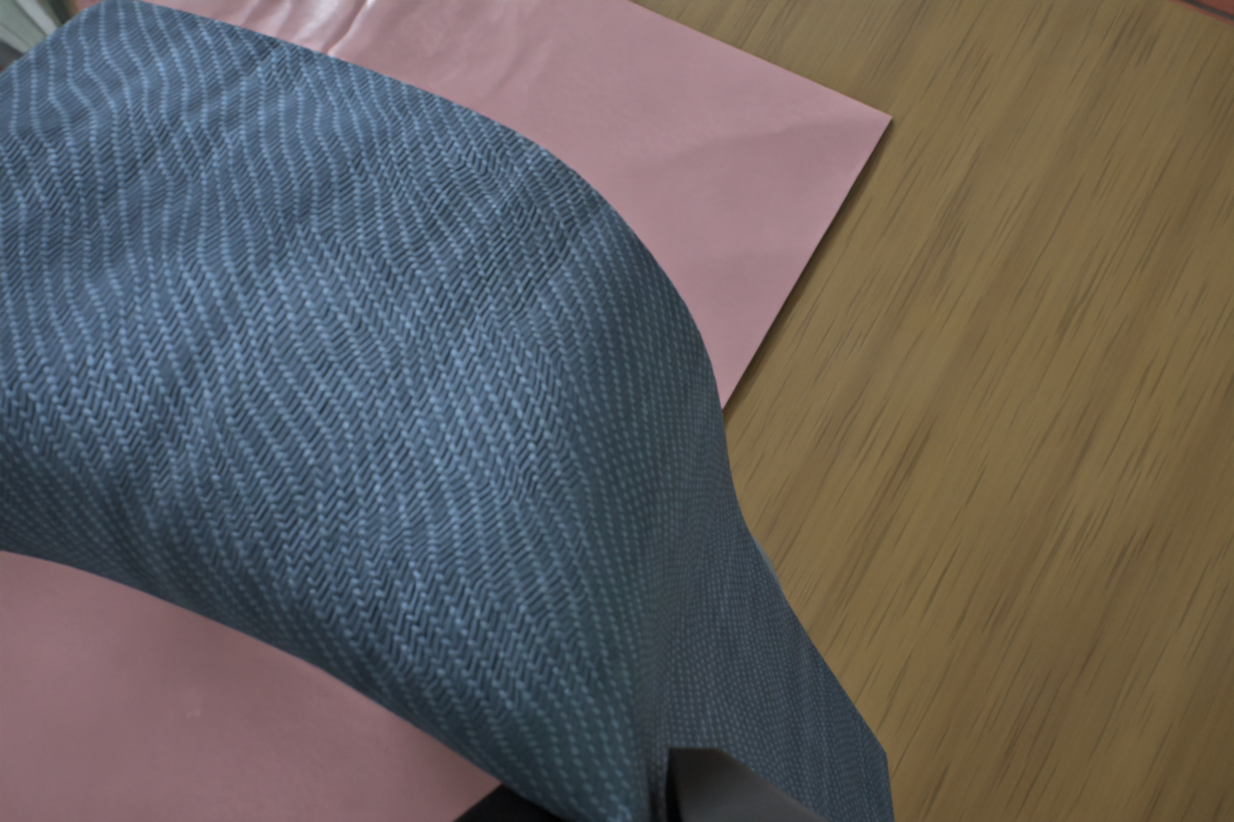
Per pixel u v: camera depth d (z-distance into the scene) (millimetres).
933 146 276
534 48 294
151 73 91
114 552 74
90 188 82
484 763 66
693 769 75
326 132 87
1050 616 243
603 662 69
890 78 283
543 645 66
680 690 89
